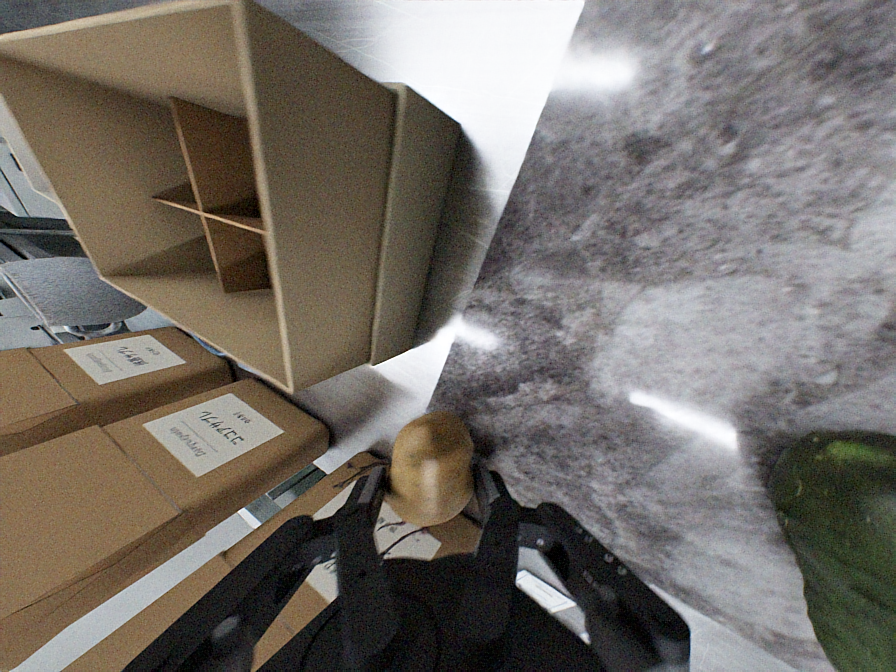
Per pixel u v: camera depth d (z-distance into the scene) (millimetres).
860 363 77
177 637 69
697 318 90
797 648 126
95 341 298
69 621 157
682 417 106
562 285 106
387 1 94
